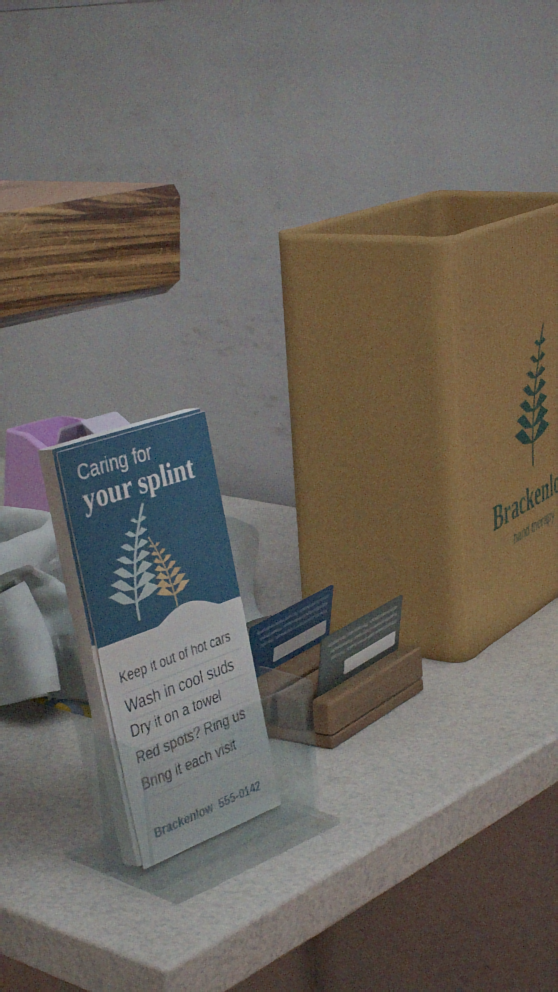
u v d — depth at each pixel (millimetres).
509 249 1173
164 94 1563
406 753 1047
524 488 1222
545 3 1311
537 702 1106
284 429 1569
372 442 1167
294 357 1179
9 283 719
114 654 911
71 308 749
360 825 963
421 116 1404
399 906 1540
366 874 938
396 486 1166
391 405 1153
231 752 961
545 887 1436
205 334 1600
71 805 1007
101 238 745
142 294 774
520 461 1213
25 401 1769
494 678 1148
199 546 949
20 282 722
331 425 1180
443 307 1116
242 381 1586
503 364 1180
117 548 913
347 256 1142
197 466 949
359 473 1178
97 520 905
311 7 1443
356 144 1449
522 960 1469
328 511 1197
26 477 1447
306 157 1483
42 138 1669
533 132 1345
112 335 1672
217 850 945
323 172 1476
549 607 1265
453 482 1144
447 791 996
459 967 1514
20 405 1775
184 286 1602
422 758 1039
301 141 1483
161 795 929
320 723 1057
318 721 1058
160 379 1647
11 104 1684
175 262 775
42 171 1679
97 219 741
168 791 932
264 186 1518
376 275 1135
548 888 1434
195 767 944
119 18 1574
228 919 874
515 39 1335
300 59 1463
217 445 1623
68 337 1710
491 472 1180
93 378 1701
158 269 770
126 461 918
